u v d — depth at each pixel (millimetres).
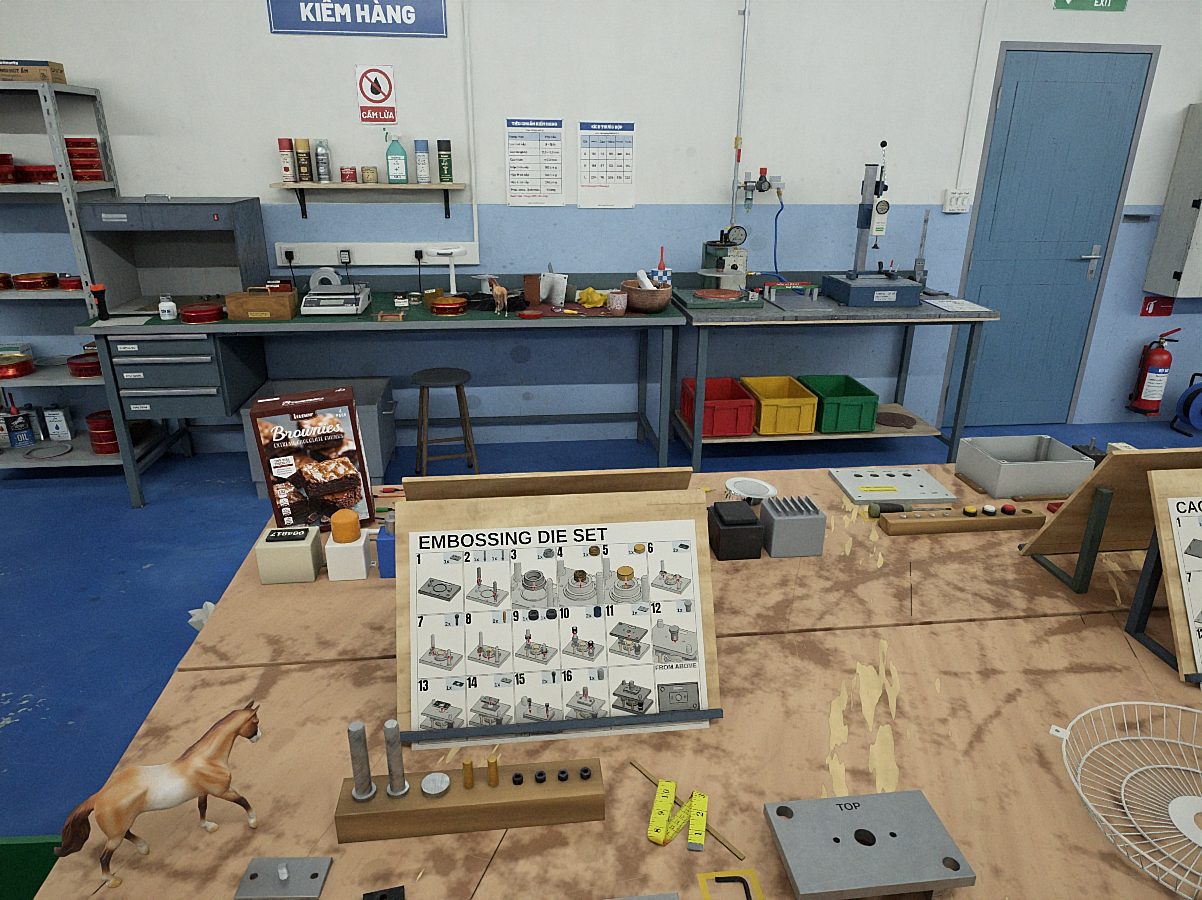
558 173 3965
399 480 3942
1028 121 4160
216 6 3545
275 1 3559
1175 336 4719
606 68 3826
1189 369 4811
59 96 3597
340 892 876
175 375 3427
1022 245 4405
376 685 1211
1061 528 1536
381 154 3844
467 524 1142
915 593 1476
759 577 1525
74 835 856
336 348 4153
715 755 1078
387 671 1243
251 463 3649
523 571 1139
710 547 1637
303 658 1272
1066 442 4543
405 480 1216
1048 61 4066
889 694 1202
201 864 908
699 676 1140
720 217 4147
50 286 3535
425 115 3806
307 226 3921
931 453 4359
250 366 3828
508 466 4127
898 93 4030
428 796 944
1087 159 4271
